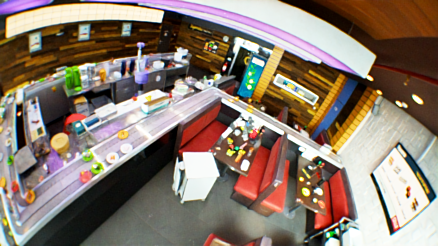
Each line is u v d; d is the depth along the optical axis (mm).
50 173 841
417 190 736
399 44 401
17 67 1200
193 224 1991
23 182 483
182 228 1874
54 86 1796
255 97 6241
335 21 798
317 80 5038
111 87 2932
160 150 2247
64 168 946
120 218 1582
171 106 2604
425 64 286
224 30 6720
